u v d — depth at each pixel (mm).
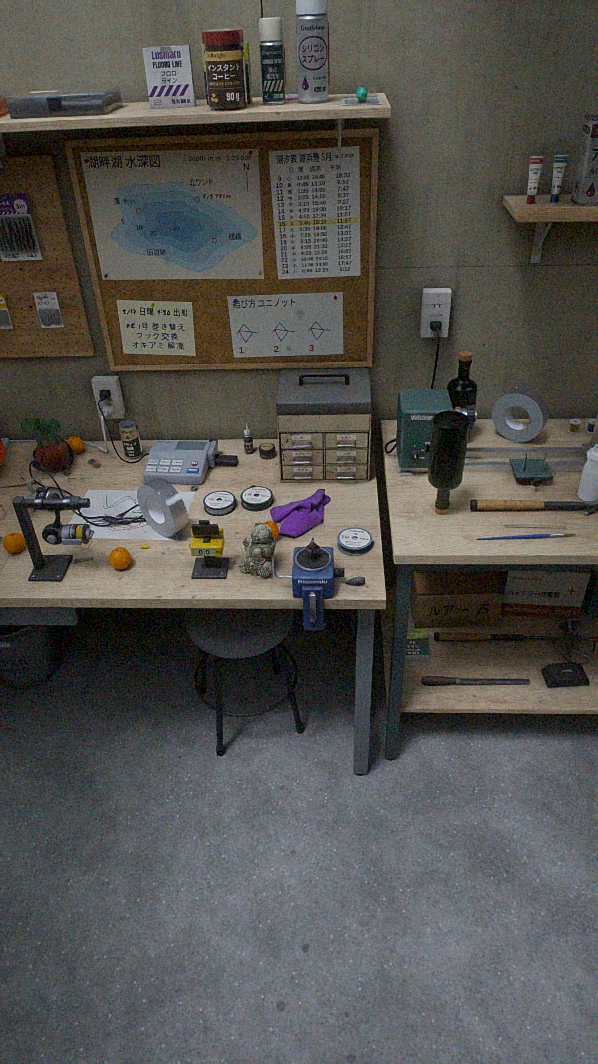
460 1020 1555
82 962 1678
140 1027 1567
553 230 1735
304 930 1720
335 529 1763
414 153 1646
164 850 1895
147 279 1840
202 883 1821
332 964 1657
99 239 1783
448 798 1986
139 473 2000
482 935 1695
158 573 1655
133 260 1812
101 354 1989
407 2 1471
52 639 2352
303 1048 1525
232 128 1631
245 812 1975
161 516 1767
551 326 1883
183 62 1444
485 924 1715
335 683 2328
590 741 2114
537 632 2200
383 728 2181
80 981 1645
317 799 1999
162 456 1976
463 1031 1538
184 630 2545
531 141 1619
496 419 1945
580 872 1805
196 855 1881
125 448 2038
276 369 1994
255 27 1510
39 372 2031
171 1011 1590
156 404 2078
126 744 2168
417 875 1817
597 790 1986
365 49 1526
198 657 2440
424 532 1643
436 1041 1525
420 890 1786
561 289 1822
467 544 1603
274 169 1667
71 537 1591
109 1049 1535
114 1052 1530
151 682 2359
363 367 1979
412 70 1545
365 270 1802
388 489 1787
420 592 2145
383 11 1483
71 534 1590
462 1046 1516
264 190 1697
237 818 1962
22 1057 1527
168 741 2171
